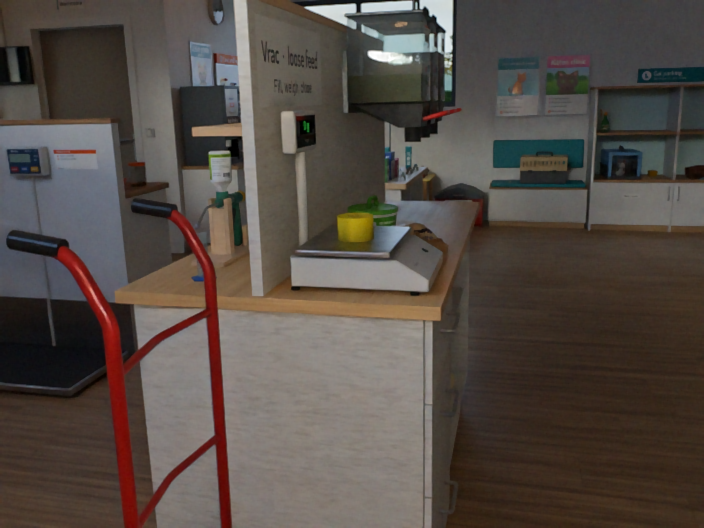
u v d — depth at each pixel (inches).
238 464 65.69
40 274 142.26
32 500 91.36
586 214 271.64
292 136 61.05
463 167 290.25
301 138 62.83
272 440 64.10
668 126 263.08
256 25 56.98
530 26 270.65
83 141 132.32
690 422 108.61
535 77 273.90
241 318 61.80
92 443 106.46
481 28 275.27
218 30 262.72
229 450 65.56
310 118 65.35
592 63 268.38
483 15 273.92
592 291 182.44
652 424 108.25
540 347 142.63
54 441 107.39
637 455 99.07
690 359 134.28
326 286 61.17
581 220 266.59
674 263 210.36
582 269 205.78
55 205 137.34
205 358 63.74
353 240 63.11
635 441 103.08
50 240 39.85
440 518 70.59
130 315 139.07
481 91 281.08
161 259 151.32
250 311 61.40
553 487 91.48
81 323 142.51
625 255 222.35
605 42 265.47
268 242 61.56
